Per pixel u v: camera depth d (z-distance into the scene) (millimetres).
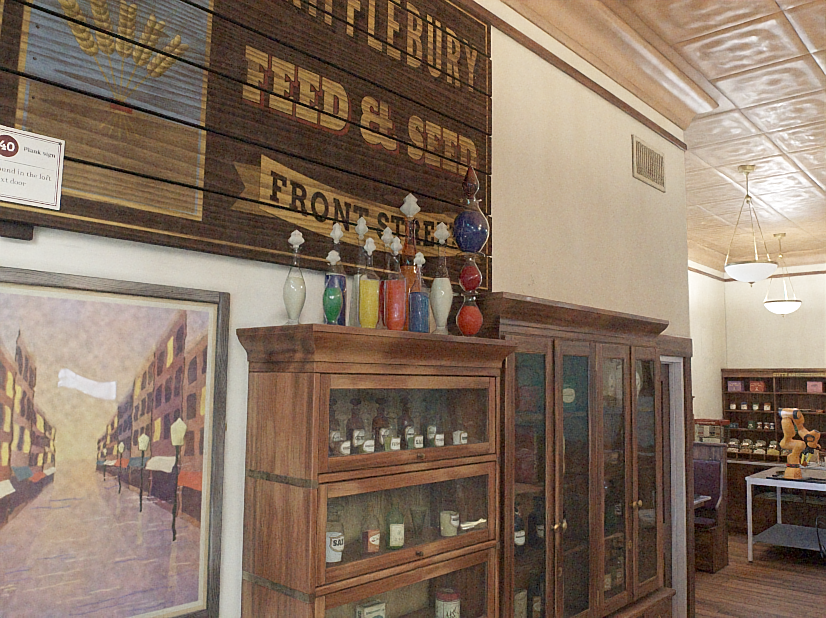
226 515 1924
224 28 1962
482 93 2899
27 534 1532
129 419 1727
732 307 10600
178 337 1841
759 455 8414
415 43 2581
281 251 2065
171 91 1827
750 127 5079
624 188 3937
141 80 1765
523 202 3143
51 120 1593
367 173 2353
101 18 1695
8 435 1518
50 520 1571
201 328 1894
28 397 1554
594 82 3693
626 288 3873
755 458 8498
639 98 4165
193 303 1880
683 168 4642
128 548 1702
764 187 6643
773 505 8205
